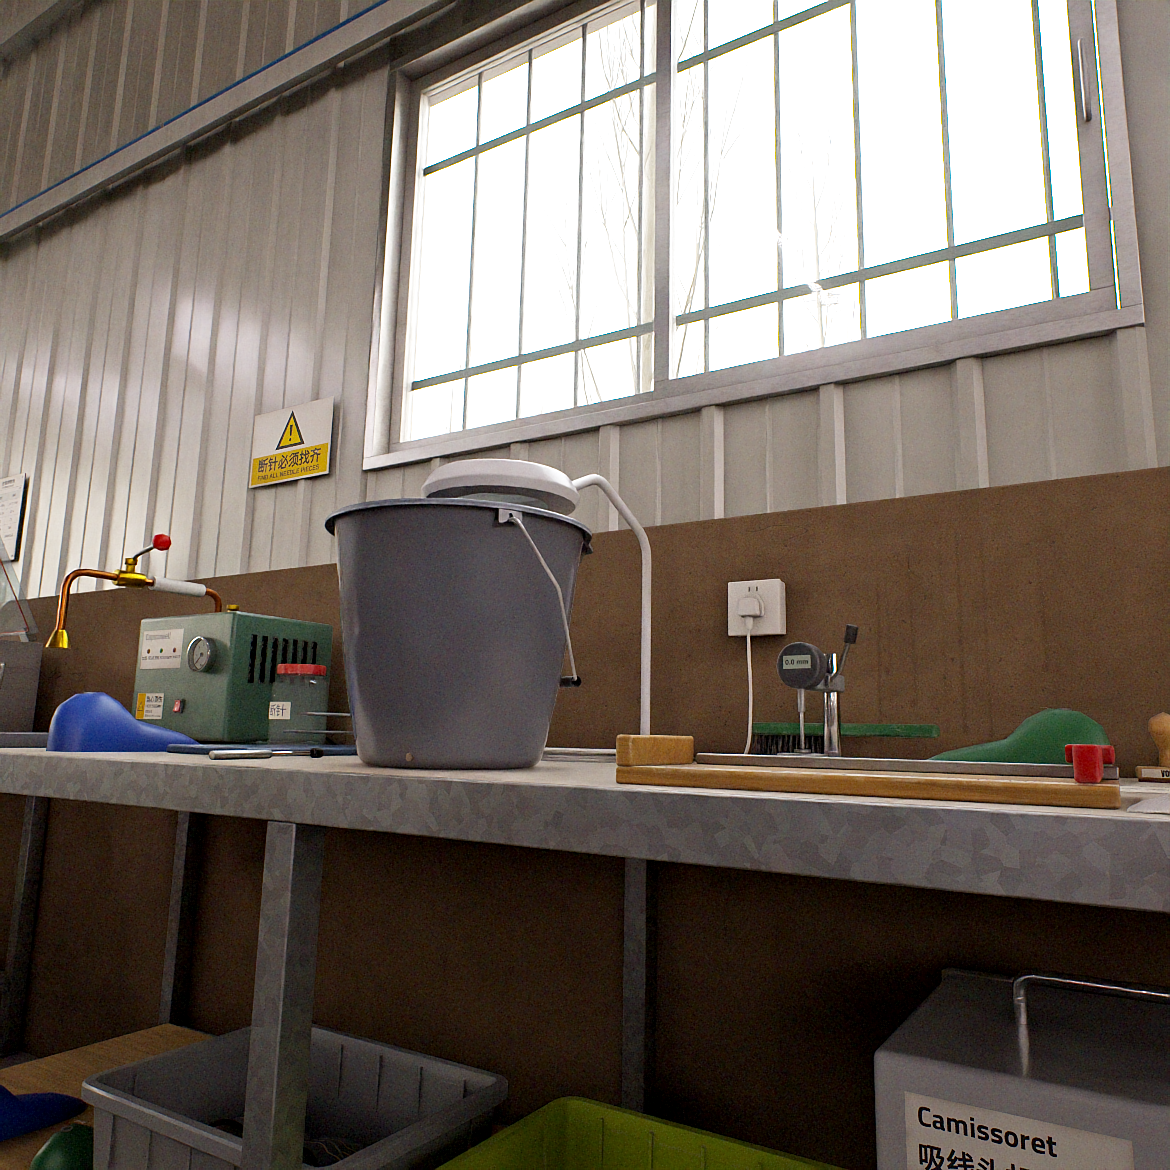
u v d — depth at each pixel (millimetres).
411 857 1744
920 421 1493
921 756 1279
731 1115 1342
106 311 2970
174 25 3027
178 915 2017
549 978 1541
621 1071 1445
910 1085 692
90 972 2228
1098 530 1205
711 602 1490
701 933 1410
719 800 638
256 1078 836
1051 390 1394
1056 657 1208
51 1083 1625
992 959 1192
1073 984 768
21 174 3479
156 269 2845
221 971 1978
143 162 2932
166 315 2746
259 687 1694
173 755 1197
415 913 1717
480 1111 1175
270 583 2095
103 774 1041
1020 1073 666
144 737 1336
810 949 1319
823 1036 1290
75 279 3117
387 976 1729
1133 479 1192
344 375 2283
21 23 3457
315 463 2260
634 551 1584
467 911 1654
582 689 1597
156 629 1783
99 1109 1192
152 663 1772
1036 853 529
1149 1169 607
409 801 790
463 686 927
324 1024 1795
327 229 2403
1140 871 501
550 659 992
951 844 554
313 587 2014
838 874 587
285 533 2311
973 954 1205
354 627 967
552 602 988
